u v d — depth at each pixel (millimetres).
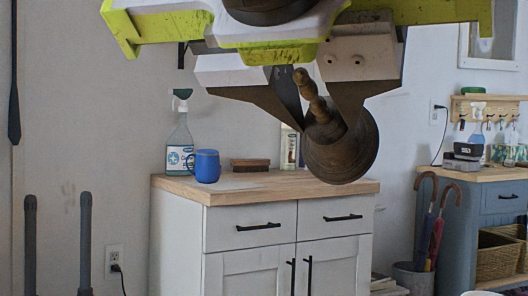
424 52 3302
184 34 349
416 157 3338
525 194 3266
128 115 2483
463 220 3128
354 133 402
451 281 3193
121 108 2466
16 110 2213
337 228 2535
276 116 385
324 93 2981
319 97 372
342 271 2579
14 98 2207
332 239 2526
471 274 3103
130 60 2468
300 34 300
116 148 2469
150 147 2544
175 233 2389
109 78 2430
